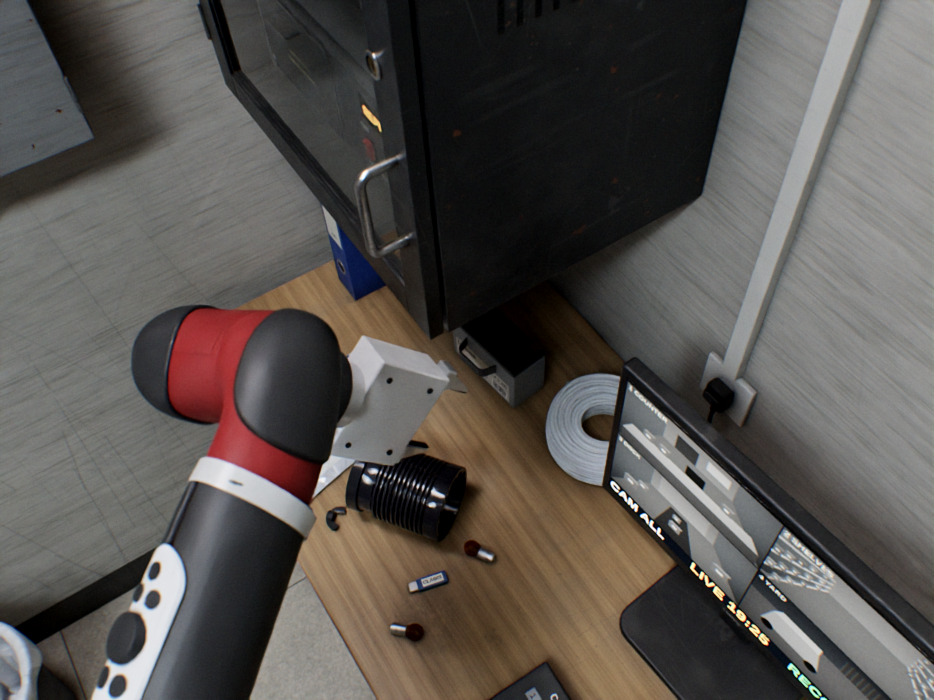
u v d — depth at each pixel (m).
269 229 1.508
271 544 0.562
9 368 1.397
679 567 1.214
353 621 1.204
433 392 0.853
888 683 0.844
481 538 1.267
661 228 1.168
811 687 0.980
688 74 0.876
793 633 0.949
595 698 1.130
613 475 1.123
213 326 0.646
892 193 0.812
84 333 1.435
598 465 1.267
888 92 0.763
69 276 1.343
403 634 1.176
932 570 1.022
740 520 0.914
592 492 1.302
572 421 1.313
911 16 0.710
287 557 0.575
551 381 1.422
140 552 1.942
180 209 1.374
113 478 1.721
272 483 0.569
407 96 0.691
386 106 0.720
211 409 0.650
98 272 1.368
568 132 0.831
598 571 1.230
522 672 1.154
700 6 0.815
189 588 0.538
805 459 1.136
